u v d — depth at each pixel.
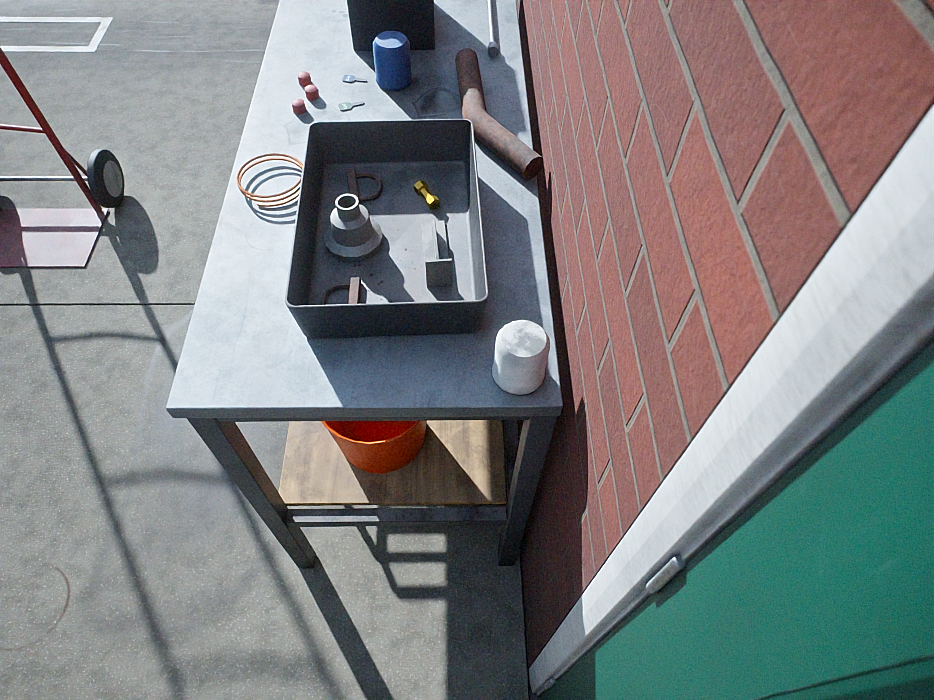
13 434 1.775
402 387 0.895
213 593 1.546
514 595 1.553
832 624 0.321
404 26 1.317
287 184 1.124
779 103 0.339
